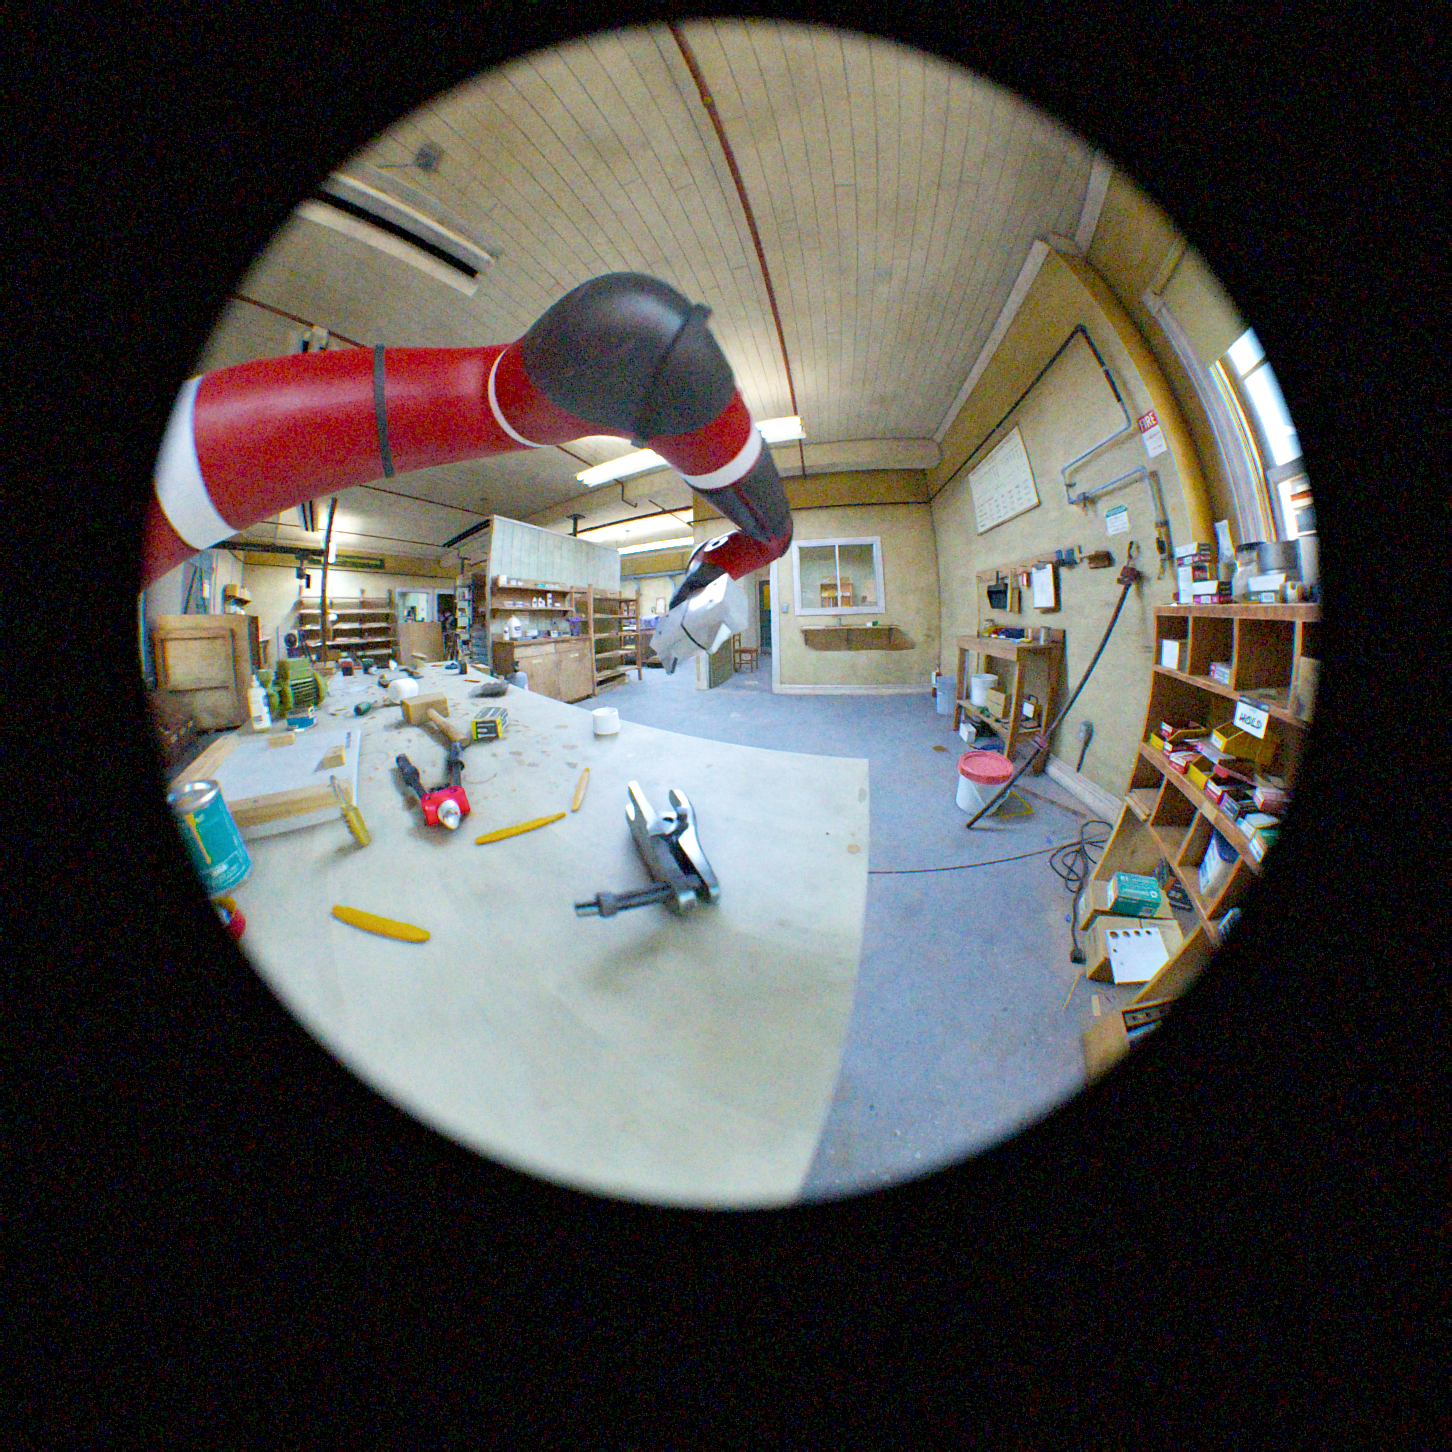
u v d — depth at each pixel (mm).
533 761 428
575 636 3415
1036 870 537
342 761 200
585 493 4181
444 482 2804
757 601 7914
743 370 1952
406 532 4020
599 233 683
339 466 73
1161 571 400
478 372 136
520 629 2925
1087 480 786
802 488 3752
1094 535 814
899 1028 228
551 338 99
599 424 150
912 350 1491
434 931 84
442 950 72
